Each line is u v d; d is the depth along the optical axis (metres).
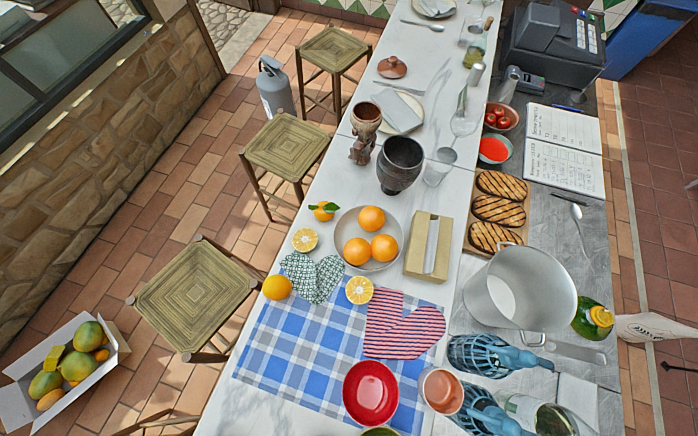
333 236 0.688
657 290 1.706
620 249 1.819
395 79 1.001
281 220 1.844
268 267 1.704
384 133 0.889
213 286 0.956
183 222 1.819
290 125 1.282
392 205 0.775
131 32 1.674
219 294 0.943
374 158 0.844
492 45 1.103
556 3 1.185
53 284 1.600
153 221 1.817
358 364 0.551
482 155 0.959
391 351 0.606
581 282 0.827
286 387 0.579
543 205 0.939
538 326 0.642
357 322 0.638
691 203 1.990
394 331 0.625
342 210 0.764
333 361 0.602
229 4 2.889
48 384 1.321
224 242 1.767
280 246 1.769
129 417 1.360
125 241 1.752
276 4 2.802
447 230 0.691
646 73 2.605
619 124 2.310
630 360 1.532
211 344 1.124
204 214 1.848
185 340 0.876
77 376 1.309
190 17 1.926
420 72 1.022
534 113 1.104
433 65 1.041
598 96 2.450
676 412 1.431
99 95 1.532
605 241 0.887
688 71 2.635
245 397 0.570
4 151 1.299
